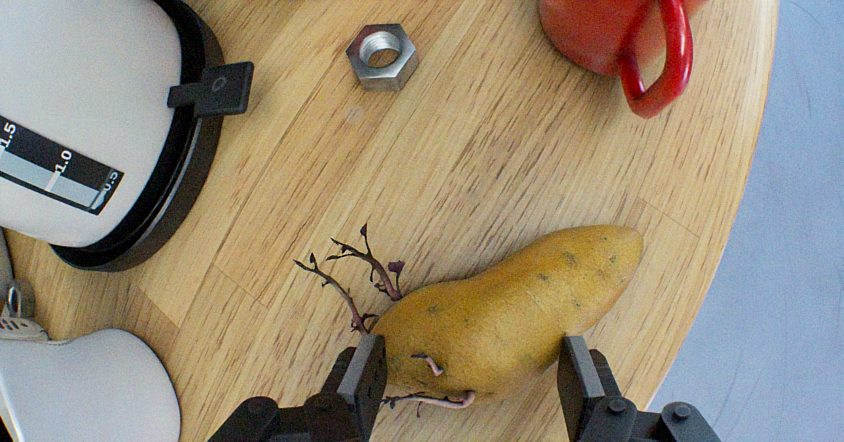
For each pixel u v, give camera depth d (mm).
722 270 1044
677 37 123
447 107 208
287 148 211
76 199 142
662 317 184
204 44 201
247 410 99
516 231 196
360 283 197
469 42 214
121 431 139
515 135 204
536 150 202
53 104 111
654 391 177
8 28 78
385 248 199
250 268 202
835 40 1137
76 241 165
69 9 107
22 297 195
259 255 202
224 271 202
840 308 967
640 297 186
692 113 199
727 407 967
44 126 110
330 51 219
